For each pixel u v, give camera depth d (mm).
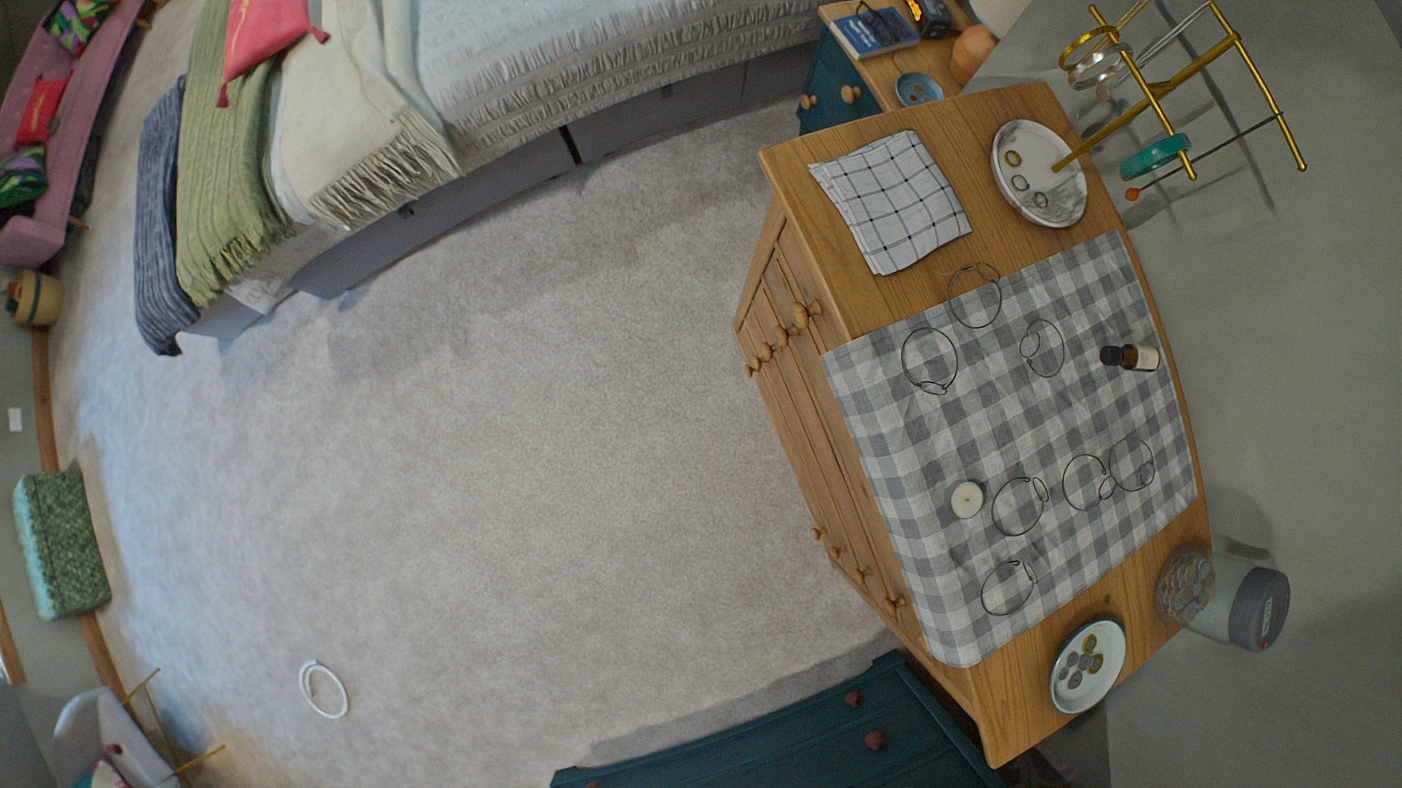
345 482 1386
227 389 1394
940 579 443
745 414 1400
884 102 865
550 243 1416
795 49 1176
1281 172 238
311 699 1349
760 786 1013
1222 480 430
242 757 1331
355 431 1392
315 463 1387
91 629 1275
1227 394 397
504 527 1385
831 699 1274
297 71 783
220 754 1328
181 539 1369
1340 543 248
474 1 811
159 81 1456
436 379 1399
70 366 1392
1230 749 410
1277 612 284
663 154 1427
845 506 847
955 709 1367
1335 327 230
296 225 881
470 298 1409
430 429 1394
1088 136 467
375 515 1383
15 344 1133
